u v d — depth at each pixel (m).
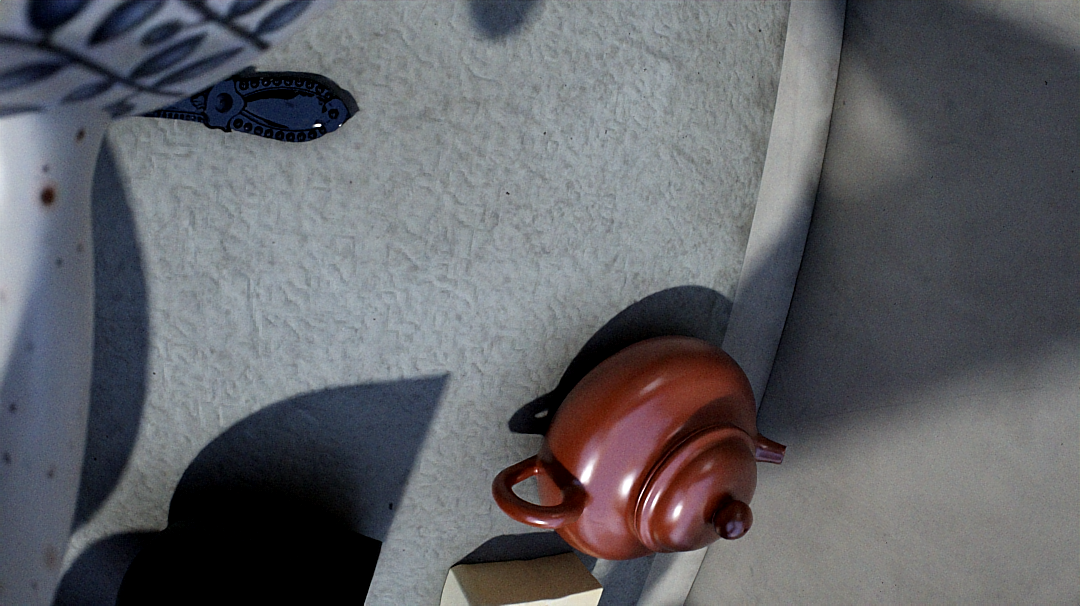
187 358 0.162
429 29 0.170
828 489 0.265
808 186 0.277
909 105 0.230
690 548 0.203
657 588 0.326
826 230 0.278
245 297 0.167
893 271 0.242
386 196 0.181
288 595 0.130
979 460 0.193
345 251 0.179
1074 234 0.159
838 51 0.261
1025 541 0.164
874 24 0.243
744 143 0.245
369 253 0.183
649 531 0.201
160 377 0.159
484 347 0.214
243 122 0.147
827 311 0.276
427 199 0.187
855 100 0.258
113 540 0.161
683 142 0.229
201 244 0.156
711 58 0.223
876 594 0.228
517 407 0.230
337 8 0.154
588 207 0.217
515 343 0.220
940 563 0.200
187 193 0.149
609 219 0.223
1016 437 0.178
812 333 0.284
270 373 0.178
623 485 0.204
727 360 0.226
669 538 0.197
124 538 0.163
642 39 0.206
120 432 0.155
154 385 0.159
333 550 0.154
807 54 0.251
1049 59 0.161
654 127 0.220
